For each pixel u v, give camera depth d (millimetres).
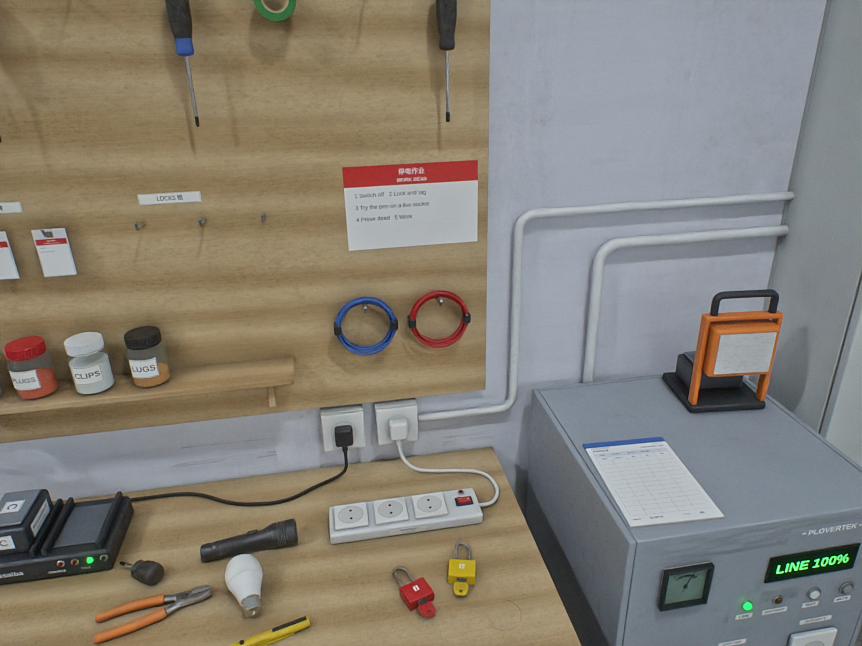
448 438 1368
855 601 1060
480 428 1372
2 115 966
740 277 1334
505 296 1255
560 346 1324
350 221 1124
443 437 1365
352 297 1183
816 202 1197
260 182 1071
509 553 1099
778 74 1171
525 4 1047
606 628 1028
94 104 981
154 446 1252
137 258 1086
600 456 1096
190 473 1291
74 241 1057
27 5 916
